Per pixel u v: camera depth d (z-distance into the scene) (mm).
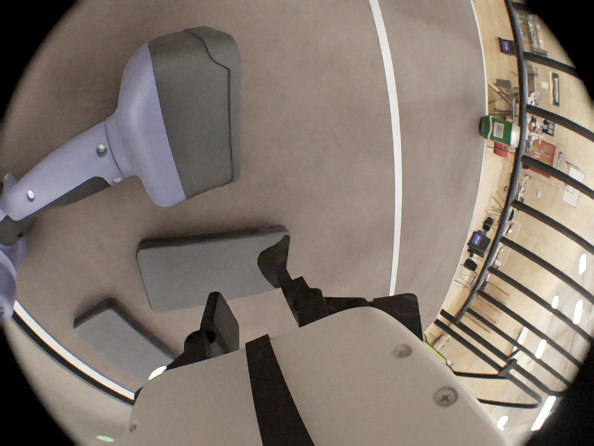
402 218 337
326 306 96
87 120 92
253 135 167
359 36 170
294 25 138
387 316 63
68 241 109
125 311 155
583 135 169
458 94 309
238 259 188
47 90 58
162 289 158
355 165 237
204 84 65
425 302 674
